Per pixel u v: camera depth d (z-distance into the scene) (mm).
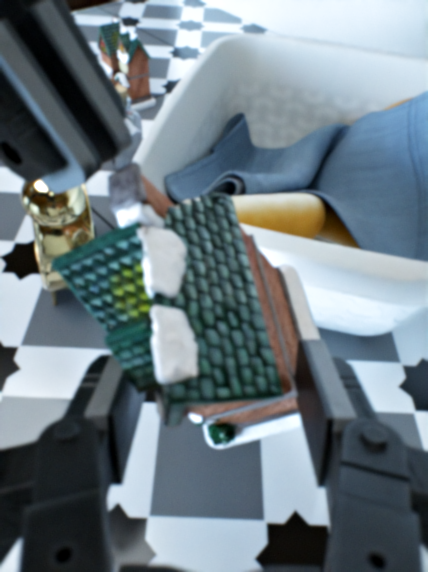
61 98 110
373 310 313
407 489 75
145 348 105
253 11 820
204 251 120
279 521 285
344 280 247
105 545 60
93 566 58
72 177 109
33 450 90
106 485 95
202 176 395
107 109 109
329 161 440
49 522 64
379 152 411
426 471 85
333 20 715
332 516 92
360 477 77
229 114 477
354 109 461
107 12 837
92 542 61
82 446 84
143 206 110
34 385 338
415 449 90
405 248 394
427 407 341
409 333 386
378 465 80
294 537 279
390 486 75
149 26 803
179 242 116
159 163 321
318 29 743
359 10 676
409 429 329
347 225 363
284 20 782
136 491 292
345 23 703
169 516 283
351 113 465
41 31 97
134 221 109
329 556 68
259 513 287
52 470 79
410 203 401
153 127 322
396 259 246
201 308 110
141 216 109
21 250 428
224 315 113
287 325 161
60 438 84
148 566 65
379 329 339
